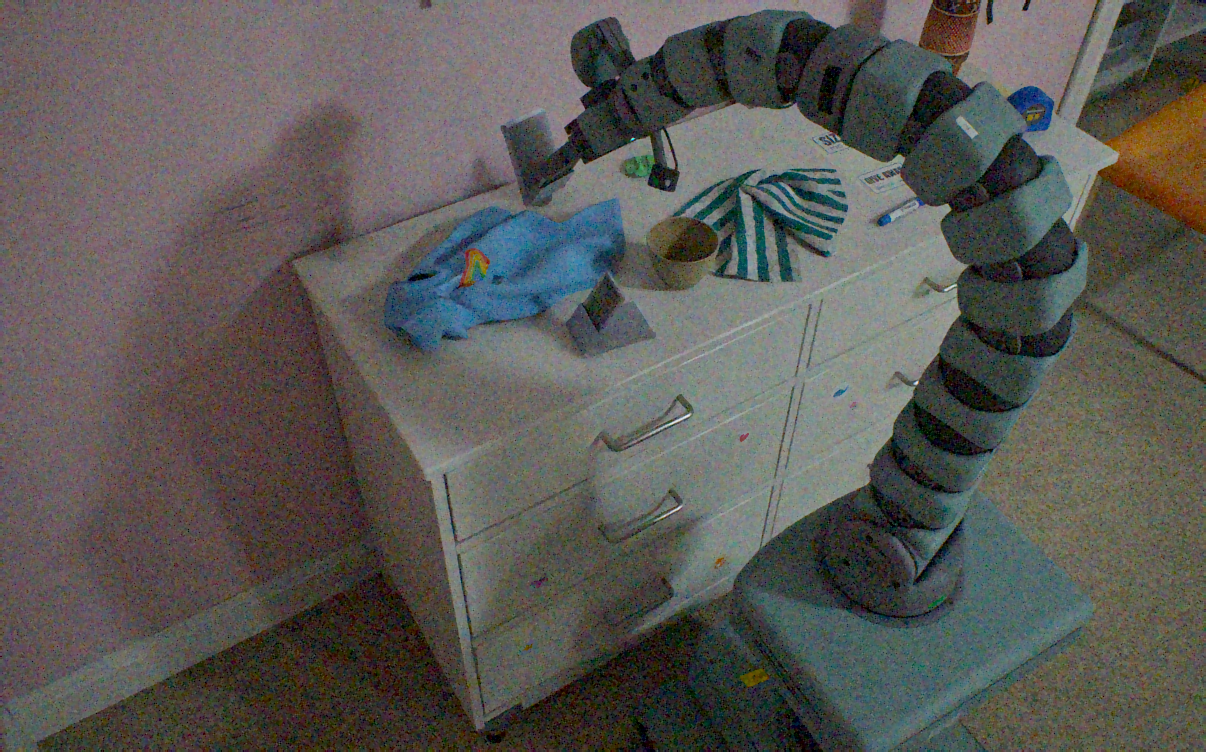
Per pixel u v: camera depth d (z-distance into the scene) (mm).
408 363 1317
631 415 1391
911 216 1542
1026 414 2363
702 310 1393
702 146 1664
